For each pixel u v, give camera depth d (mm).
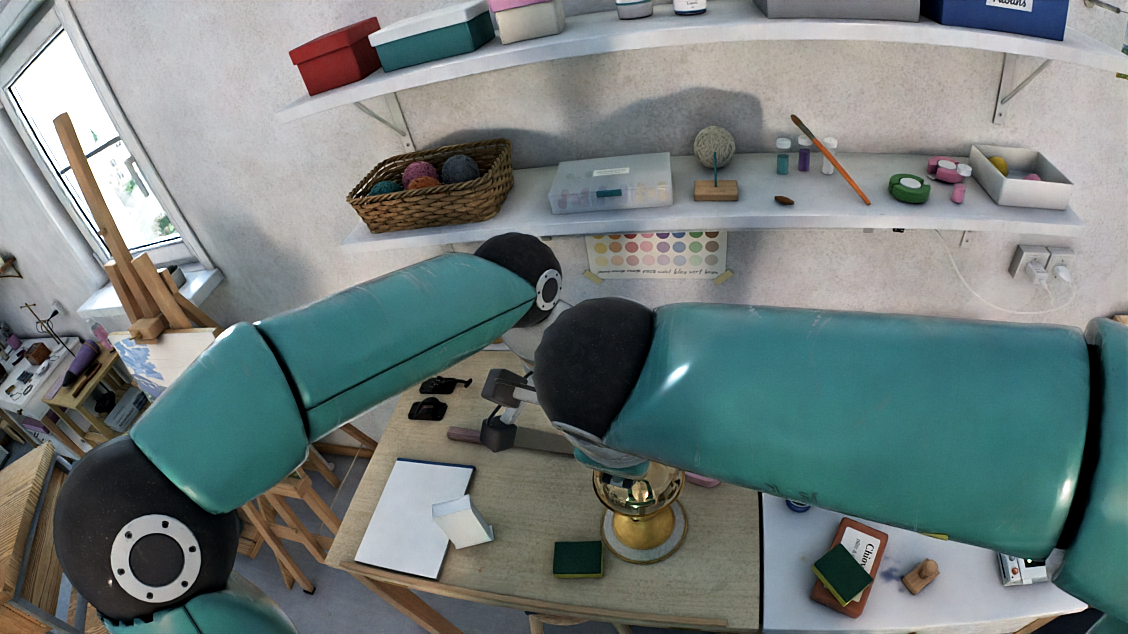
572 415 222
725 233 985
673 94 812
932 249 875
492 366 1197
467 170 895
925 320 130
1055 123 605
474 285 309
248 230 1272
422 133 972
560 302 374
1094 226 694
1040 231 565
